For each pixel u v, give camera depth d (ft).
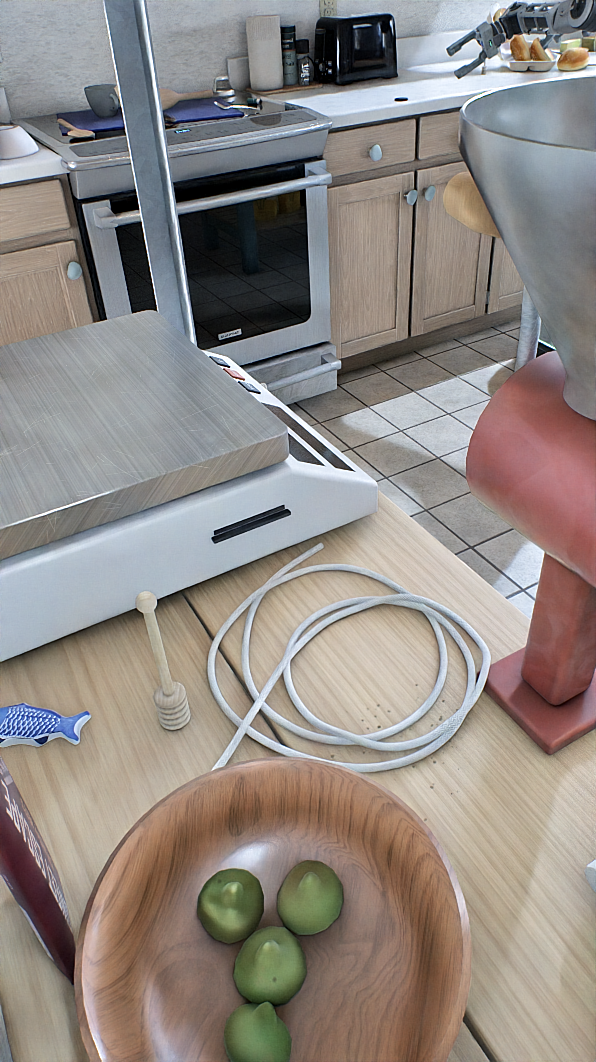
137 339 2.261
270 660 1.718
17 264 6.577
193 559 1.828
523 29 7.209
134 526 1.693
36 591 1.646
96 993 1.006
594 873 1.229
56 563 1.634
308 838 1.285
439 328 9.462
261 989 1.081
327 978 1.149
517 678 1.592
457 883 1.091
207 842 1.265
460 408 8.621
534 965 1.185
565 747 1.498
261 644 1.759
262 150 6.955
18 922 1.277
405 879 1.183
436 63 9.661
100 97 7.196
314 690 1.643
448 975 1.007
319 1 8.615
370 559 1.981
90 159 6.198
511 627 1.763
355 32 8.335
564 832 1.357
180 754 1.529
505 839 1.352
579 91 1.131
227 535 1.819
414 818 1.168
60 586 1.671
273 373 8.202
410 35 9.367
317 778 1.254
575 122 1.146
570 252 0.863
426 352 9.823
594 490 1.081
